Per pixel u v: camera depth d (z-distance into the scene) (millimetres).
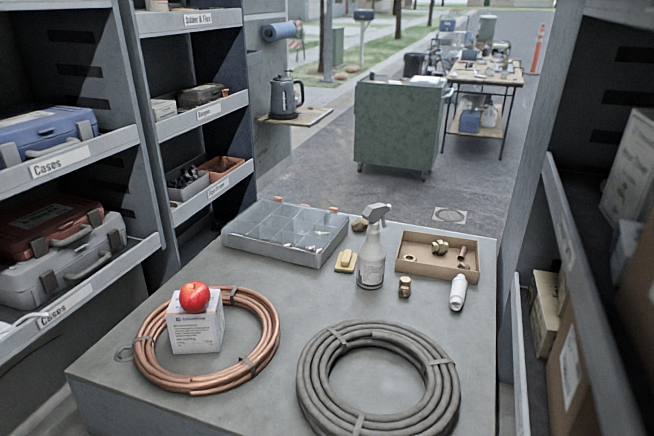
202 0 1597
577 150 968
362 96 3985
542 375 886
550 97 1067
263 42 2448
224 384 1002
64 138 1057
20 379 1118
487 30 7565
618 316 540
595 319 483
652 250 482
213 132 1843
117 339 1150
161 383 984
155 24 1176
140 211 1313
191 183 1661
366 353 1112
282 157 2962
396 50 13532
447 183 4159
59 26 1109
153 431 1033
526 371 895
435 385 963
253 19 2313
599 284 599
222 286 1290
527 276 1145
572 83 913
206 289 1037
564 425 689
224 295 1280
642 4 512
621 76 878
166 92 1623
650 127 660
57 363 1220
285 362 1083
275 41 2583
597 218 777
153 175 1316
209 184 1694
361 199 3820
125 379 1031
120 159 1244
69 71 1164
